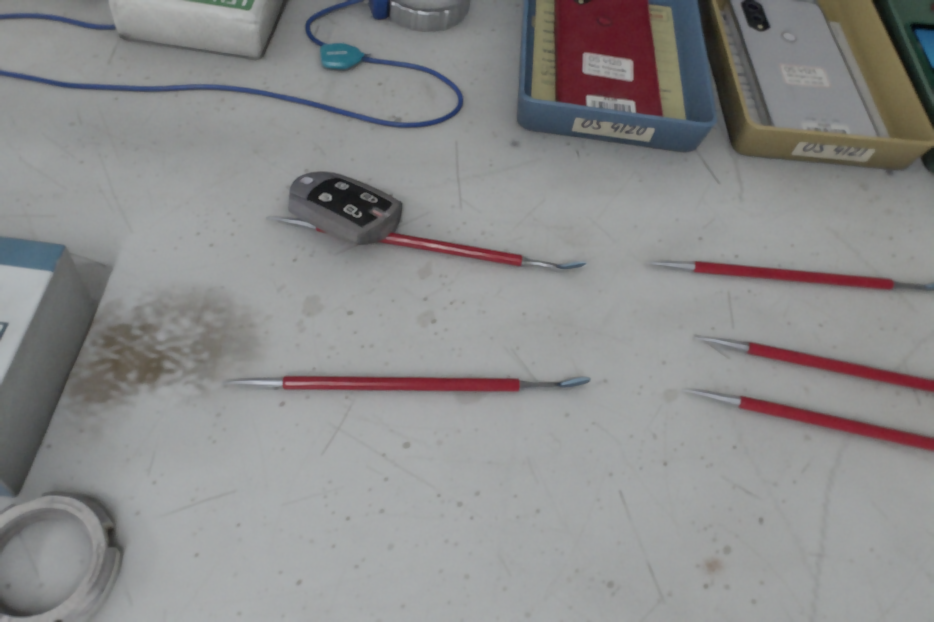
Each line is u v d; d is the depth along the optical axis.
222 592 0.326
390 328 0.408
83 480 0.347
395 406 0.383
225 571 0.331
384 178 0.470
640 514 0.362
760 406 0.395
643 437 0.385
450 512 0.354
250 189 0.455
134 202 0.441
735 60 0.561
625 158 0.499
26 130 0.466
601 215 0.468
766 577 0.350
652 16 0.583
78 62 0.504
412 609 0.329
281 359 0.392
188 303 0.406
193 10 0.493
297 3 0.560
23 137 0.462
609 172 0.490
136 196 0.444
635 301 0.433
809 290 0.449
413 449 0.370
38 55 0.504
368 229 0.418
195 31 0.503
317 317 0.408
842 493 0.377
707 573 0.349
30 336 0.332
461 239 0.448
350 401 0.382
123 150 0.463
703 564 0.351
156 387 0.377
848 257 0.467
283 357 0.393
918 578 0.356
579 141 0.504
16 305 0.333
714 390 0.405
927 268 0.467
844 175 0.508
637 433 0.386
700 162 0.503
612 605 0.337
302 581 0.331
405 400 0.385
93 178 0.449
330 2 0.565
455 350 0.404
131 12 0.498
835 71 0.550
